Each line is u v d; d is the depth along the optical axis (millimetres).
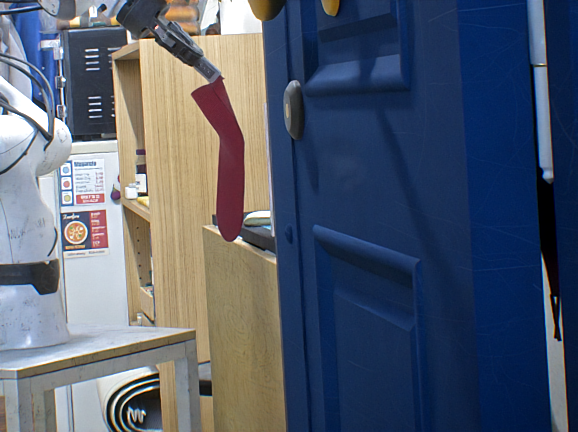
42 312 2884
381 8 1427
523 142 1196
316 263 1755
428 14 1267
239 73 3636
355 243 1558
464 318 1220
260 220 2643
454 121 1214
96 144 4488
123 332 3000
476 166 1192
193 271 3624
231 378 2748
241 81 3637
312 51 1744
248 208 3639
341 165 1616
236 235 2586
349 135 1572
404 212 1379
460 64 1191
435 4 1246
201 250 3626
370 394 1564
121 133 4409
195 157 3624
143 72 3609
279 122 1926
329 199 1684
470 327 1206
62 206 4477
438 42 1244
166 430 3617
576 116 1087
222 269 2775
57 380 2718
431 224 1296
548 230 1568
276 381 2293
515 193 1195
